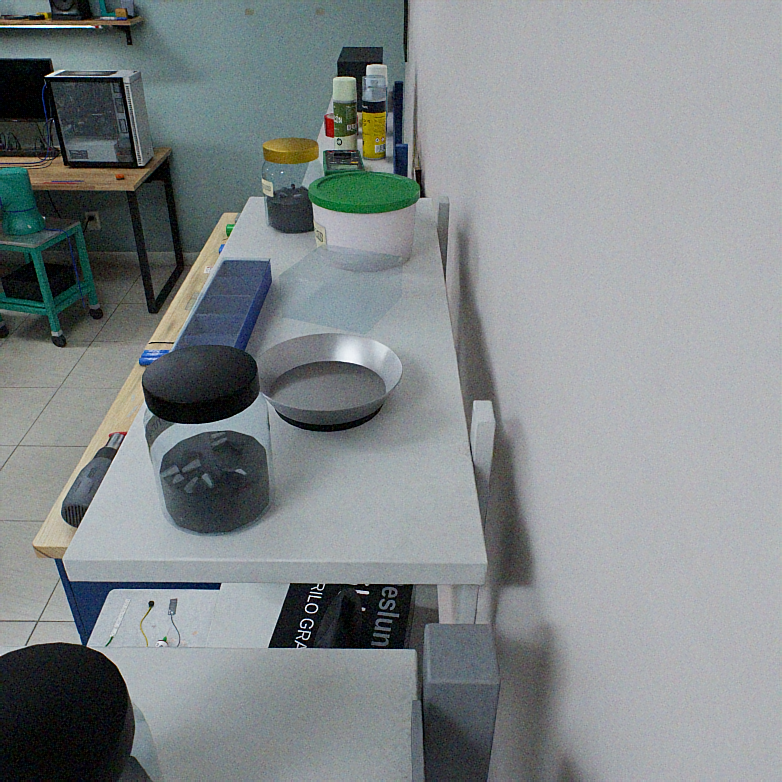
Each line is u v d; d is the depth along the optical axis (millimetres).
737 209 183
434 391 533
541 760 407
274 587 768
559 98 376
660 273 235
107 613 1243
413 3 2728
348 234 696
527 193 461
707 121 201
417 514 422
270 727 309
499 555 562
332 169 1601
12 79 3937
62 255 4646
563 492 361
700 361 204
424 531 410
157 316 4071
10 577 2440
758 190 173
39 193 4446
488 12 650
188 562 392
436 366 564
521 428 475
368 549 398
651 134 244
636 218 258
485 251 657
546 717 395
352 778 291
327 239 712
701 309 204
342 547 399
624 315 270
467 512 423
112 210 4500
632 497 260
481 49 697
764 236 170
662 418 232
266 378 519
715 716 193
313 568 394
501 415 558
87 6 3816
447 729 311
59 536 1327
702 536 202
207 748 301
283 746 302
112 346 3779
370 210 677
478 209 710
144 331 3920
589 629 313
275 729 309
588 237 320
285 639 637
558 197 376
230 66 4059
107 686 224
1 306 3727
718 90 194
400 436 486
